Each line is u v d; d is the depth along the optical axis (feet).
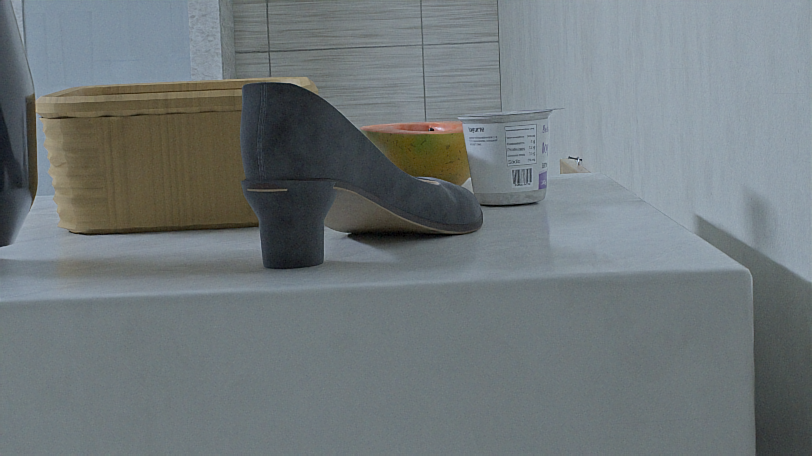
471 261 3.224
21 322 2.995
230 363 3.008
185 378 3.009
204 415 3.016
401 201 3.474
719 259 3.118
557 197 4.302
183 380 3.009
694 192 4.930
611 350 3.016
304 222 3.218
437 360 3.013
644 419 3.029
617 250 3.292
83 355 3.002
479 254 3.316
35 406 3.010
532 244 3.430
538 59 9.586
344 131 3.262
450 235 3.628
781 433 3.951
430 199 3.548
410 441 3.027
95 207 3.888
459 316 3.006
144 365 3.006
